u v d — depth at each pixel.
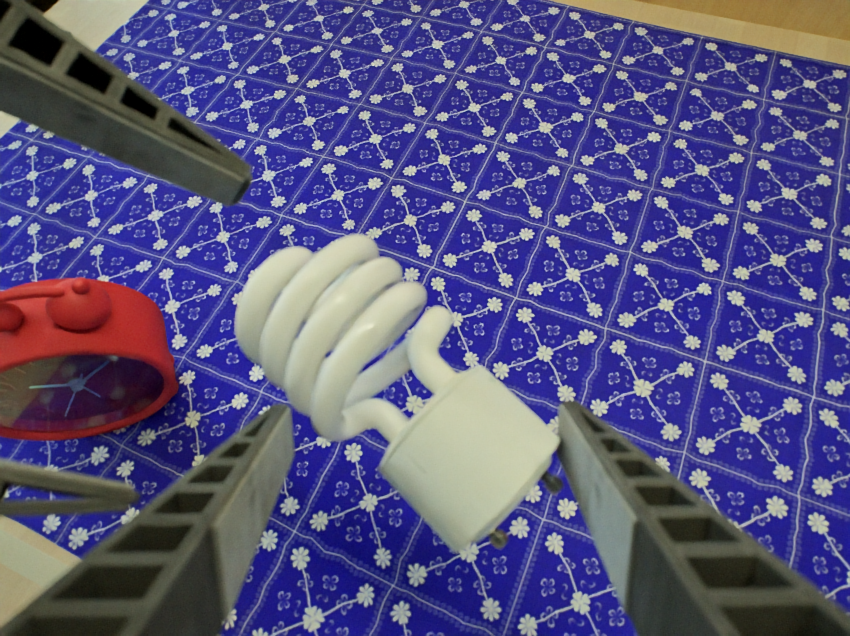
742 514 0.306
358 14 0.546
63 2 0.590
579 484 0.143
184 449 0.343
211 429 0.349
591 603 0.290
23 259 0.423
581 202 0.417
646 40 0.501
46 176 0.465
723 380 0.344
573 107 0.466
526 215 0.414
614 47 0.499
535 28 0.519
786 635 0.085
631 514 0.108
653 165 0.430
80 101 0.130
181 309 0.393
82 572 0.091
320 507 0.322
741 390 0.340
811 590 0.085
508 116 0.465
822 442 0.322
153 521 0.105
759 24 0.504
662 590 0.095
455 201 0.425
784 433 0.326
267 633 0.292
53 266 0.418
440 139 0.457
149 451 0.344
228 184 0.152
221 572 0.107
